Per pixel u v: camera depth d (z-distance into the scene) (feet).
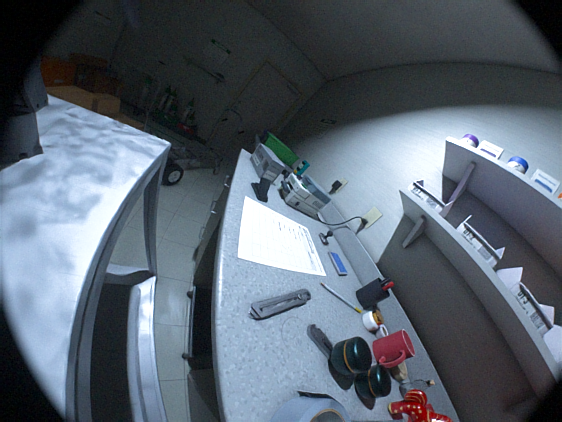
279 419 0.197
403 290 1.343
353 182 2.614
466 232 0.684
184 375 1.066
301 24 2.906
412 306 1.176
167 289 1.921
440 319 0.870
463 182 0.911
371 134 2.632
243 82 5.477
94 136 0.254
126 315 0.806
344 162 2.997
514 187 0.390
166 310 1.650
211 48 3.531
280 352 0.461
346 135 3.281
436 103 1.503
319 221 2.359
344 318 0.931
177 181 3.745
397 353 0.646
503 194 0.532
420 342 0.846
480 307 0.592
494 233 0.691
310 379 0.411
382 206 1.997
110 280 0.961
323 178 3.356
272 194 1.734
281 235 1.210
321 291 1.014
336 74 5.283
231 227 0.845
